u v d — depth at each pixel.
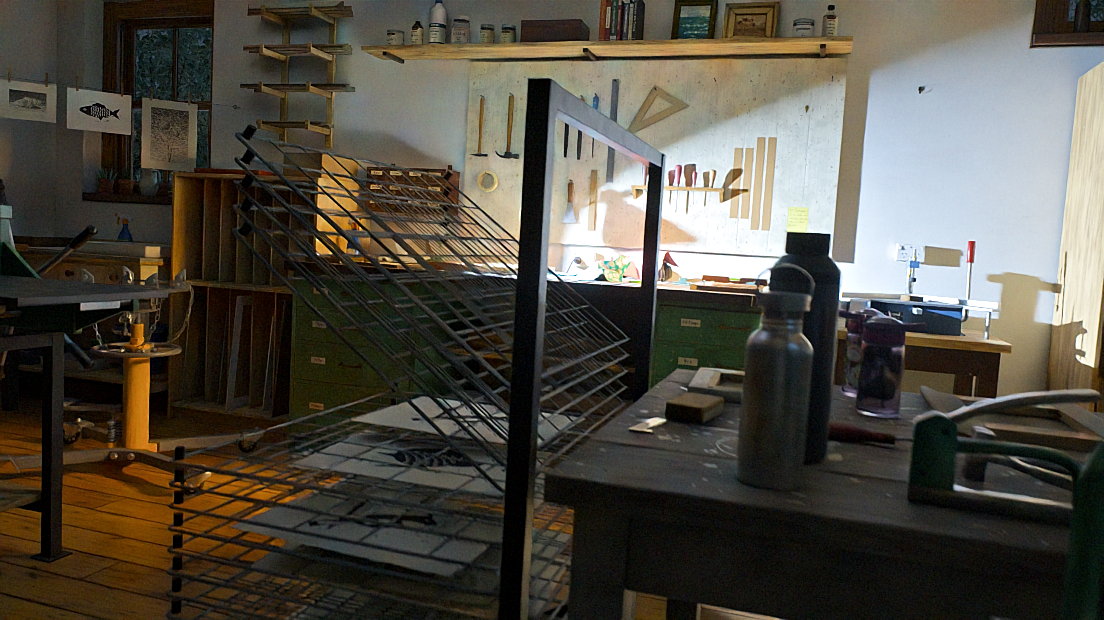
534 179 0.967
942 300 3.337
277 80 4.593
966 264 3.563
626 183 3.973
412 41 4.167
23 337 2.340
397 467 1.361
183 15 4.918
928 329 3.238
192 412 4.299
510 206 4.166
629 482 0.893
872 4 3.621
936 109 3.565
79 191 5.082
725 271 3.885
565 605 1.778
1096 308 2.928
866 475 0.980
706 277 3.835
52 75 5.061
